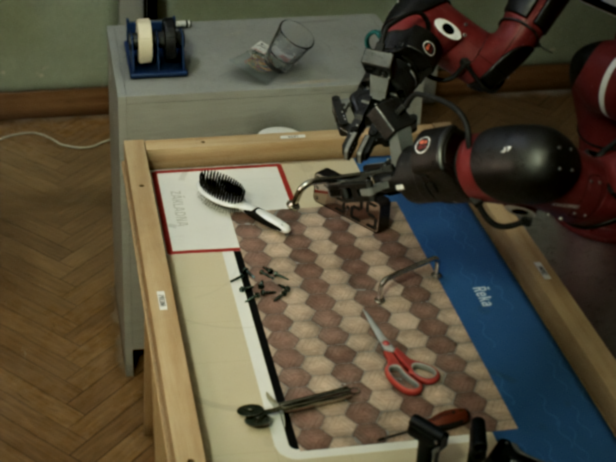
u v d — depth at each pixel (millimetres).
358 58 2595
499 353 1759
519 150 1288
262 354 1765
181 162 2284
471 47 1732
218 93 2445
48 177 3605
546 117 3960
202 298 1894
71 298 3034
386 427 1613
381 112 1457
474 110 4010
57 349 2842
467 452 1565
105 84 3964
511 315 1843
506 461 1521
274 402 1645
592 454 1552
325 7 3930
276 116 2485
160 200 2173
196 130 2478
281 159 2307
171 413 1583
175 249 2025
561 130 3872
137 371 2767
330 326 1825
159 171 2272
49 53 3890
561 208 1323
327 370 1728
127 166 2217
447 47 1727
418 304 1875
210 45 2662
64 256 3211
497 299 1883
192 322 1836
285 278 1938
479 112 3996
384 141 1601
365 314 1840
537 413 1633
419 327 1820
